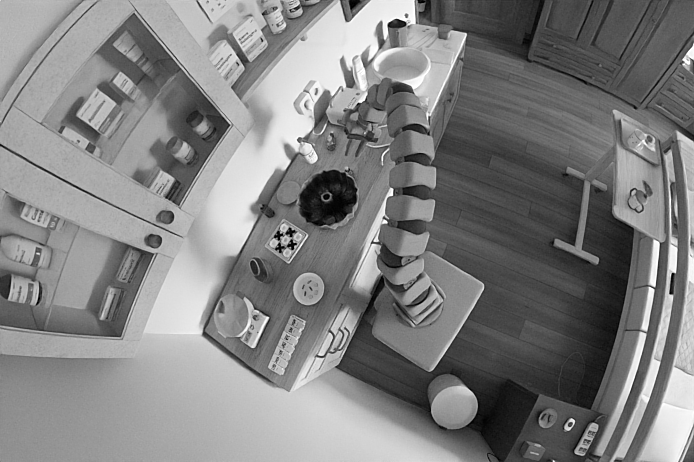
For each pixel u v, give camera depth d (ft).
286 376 3.172
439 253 6.087
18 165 0.701
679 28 2.760
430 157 1.968
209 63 1.584
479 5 7.091
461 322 2.895
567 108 6.582
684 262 2.441
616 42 4.633
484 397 4.883
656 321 2.726
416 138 1.896
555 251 5.511
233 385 2.728
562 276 5.301
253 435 2.001
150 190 1.606
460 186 6.487
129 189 1.435
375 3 4.210
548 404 3.002
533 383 4.727
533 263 5.555
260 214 4.028
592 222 5.478
